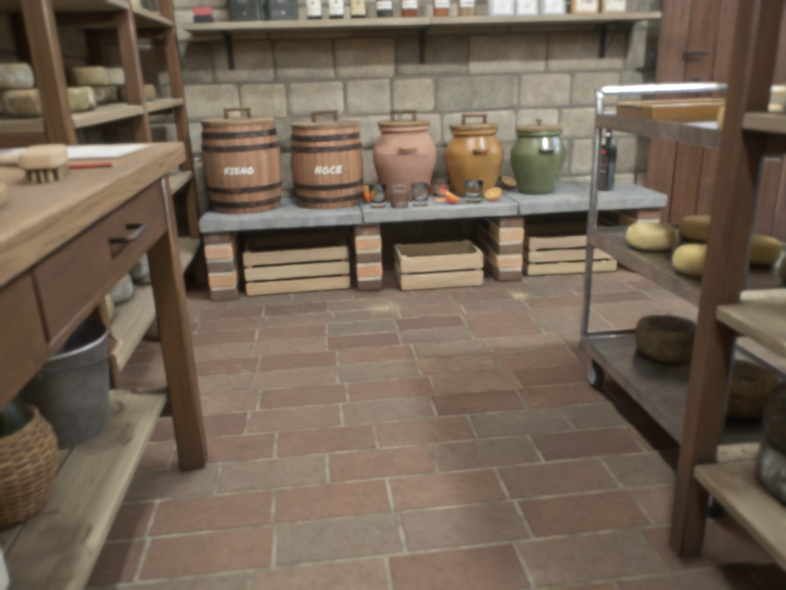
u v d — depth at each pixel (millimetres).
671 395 1773
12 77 1869
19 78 1885
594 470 1715
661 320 2038
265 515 1581
